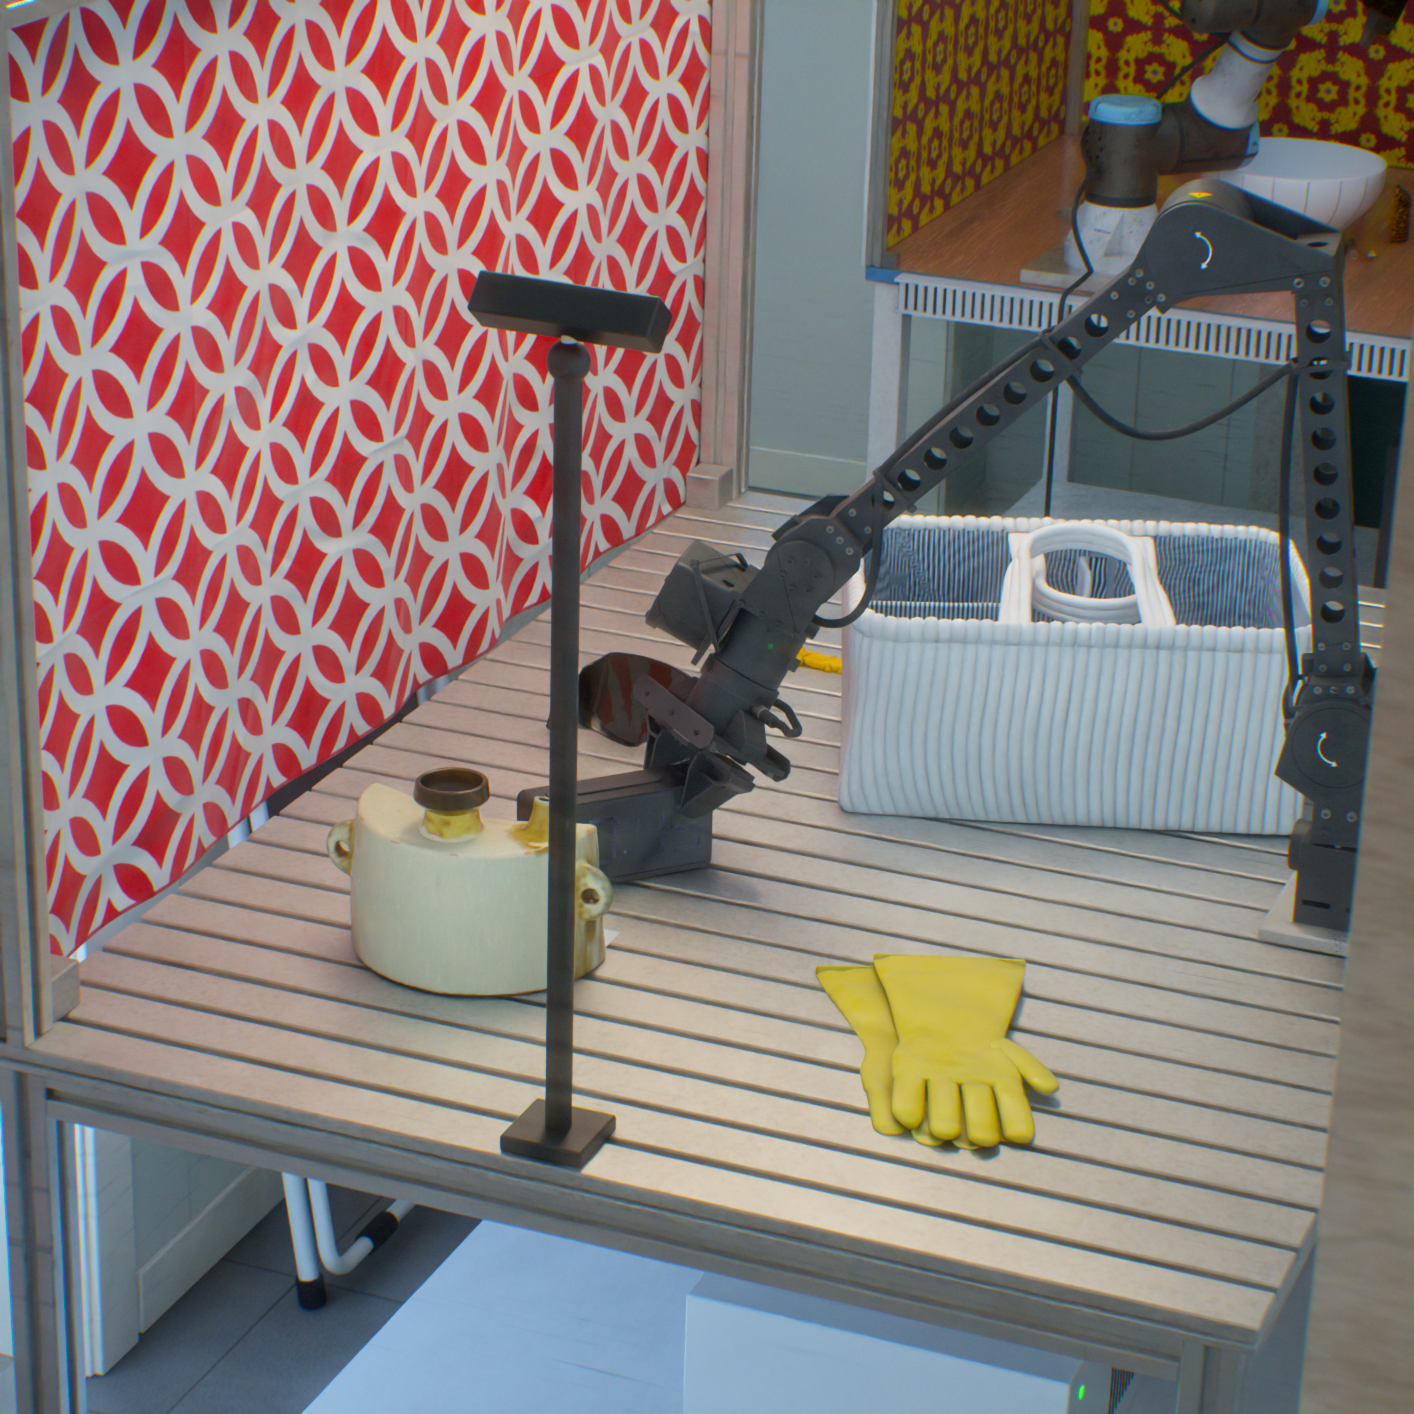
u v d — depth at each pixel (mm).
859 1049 2567
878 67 4457
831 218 5881
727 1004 2631
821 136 5838
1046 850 2897
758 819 2939
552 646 2291
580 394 2227
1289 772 2704
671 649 3291
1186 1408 2281
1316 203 4556
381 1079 2507
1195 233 2571
